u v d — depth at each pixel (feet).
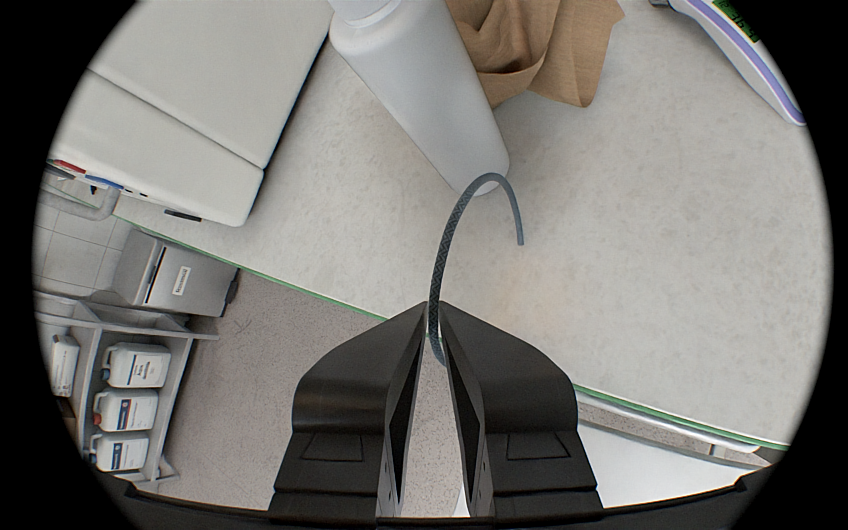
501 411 0.222
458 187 0.781
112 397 4.289
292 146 1.155
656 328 0.619
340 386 0.231
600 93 0.768
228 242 1.173
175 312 5.657
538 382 0.232
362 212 0.962
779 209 0.569
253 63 0.939
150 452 4.758
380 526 0.185
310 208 1.047
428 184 0.896
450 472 3.501
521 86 0.739
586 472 0.196
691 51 0.701
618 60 0.768
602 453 1.115
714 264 0.601
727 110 0.645
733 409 0.534
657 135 0.696
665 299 0.624
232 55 0.879
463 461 0.324
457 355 0.324
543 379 0.234
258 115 1.001
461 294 0.788
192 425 5.207
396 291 0.858
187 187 0.872
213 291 5.175
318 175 1.068
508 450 0.213
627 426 2.980
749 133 0.618
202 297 5.032
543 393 0.226
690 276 0.614
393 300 0.856
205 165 0.901
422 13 0.394
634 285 0.652
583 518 0.177
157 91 0.742
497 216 0.799
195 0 0.742
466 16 0.717
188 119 0.831
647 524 0.169
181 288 4.712
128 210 1.602
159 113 0.765
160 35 0.703
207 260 4.983
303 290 0.984
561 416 0.222
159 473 5.281
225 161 0.949
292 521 0.178
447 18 0.435
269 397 4.680
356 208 0.974
